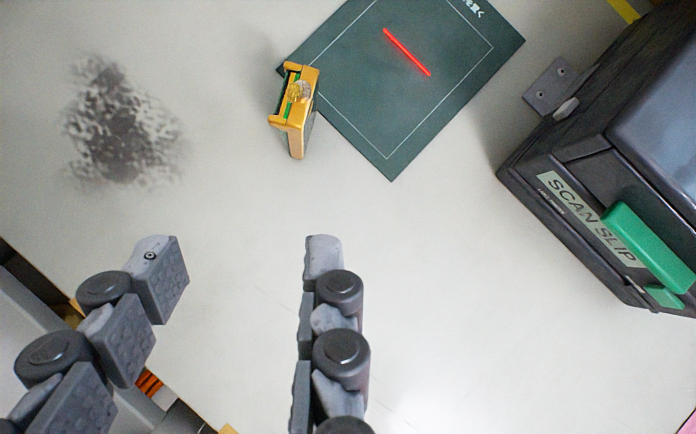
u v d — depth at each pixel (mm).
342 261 132
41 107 324
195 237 333
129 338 107
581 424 364
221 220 336
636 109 224
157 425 319
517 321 361
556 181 296
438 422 349
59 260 320
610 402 368
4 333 304
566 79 375
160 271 125
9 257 660
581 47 381
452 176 361
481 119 367
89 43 331
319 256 125
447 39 363
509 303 361
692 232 239
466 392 353
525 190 341
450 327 354
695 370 379
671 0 326
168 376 326
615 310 373
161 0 339
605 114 246
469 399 353
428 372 350
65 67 328
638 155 225
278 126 262
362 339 96
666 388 375
